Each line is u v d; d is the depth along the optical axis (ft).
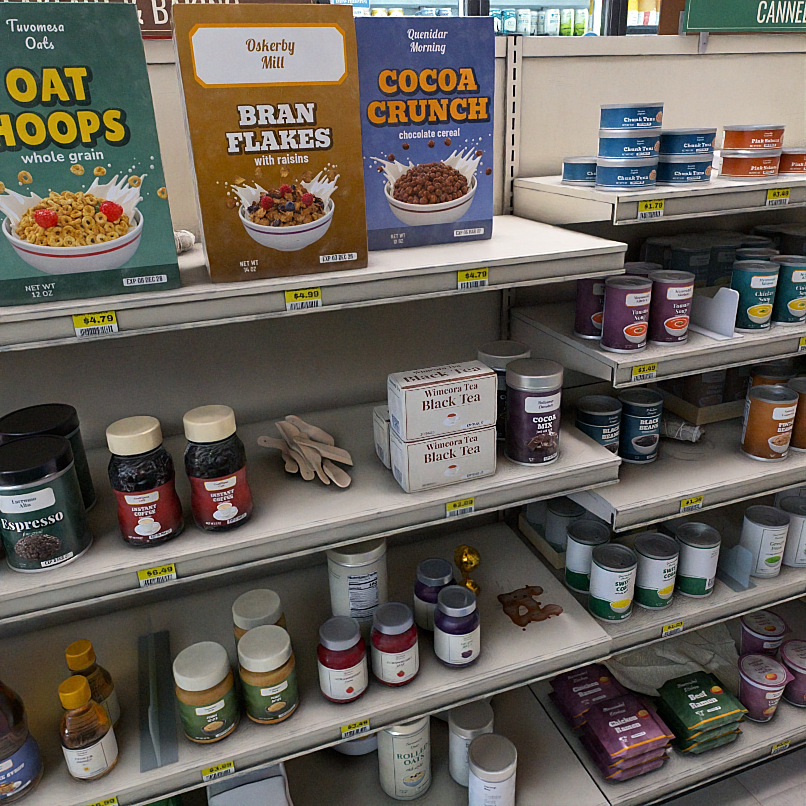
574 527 4.204
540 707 4.721
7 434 2.847
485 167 3.177
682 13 4.170
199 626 3.941
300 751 3.287
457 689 3.471
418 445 3.074
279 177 2.582
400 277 2.796
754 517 4.232
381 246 3.155
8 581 2.657
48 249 2.413
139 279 2.544
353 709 3.355
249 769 3.202
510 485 3.210
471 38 2.956
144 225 2.484
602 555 3.936
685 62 4.101
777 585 4.187
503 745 3.913
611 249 3.059
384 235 3.141
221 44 2.371
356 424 3.868
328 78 2.517
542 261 2.986
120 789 3.001
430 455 3.113
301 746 3.282
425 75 2.948
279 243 2.668
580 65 3.893
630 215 3.166
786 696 4.680
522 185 3.878
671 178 3.331
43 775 3.079
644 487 3.701
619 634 3.852
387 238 3.150
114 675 3.618
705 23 4.012
